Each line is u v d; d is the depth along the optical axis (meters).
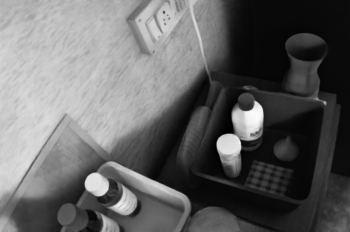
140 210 0.444
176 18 0.541
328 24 0.528
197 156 0.514
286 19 0.574
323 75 0.659
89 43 0.387
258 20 0.615
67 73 0.364
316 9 0.513
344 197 0.995
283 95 0.537
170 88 0.653
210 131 0.553
